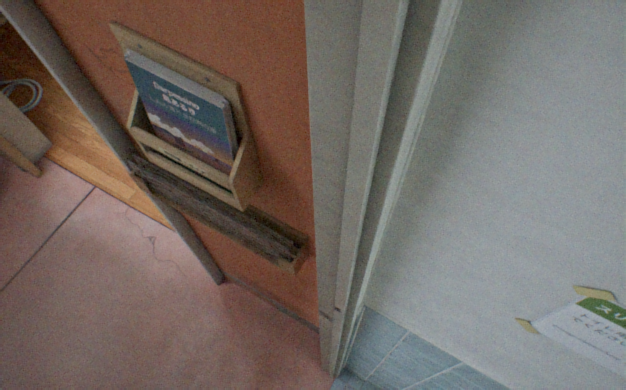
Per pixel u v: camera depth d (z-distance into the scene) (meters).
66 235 1.971
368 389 1.714
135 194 2.052
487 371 0.796
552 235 0.378
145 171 0.926
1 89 2.291
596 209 0.326
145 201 2.037
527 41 0.248
